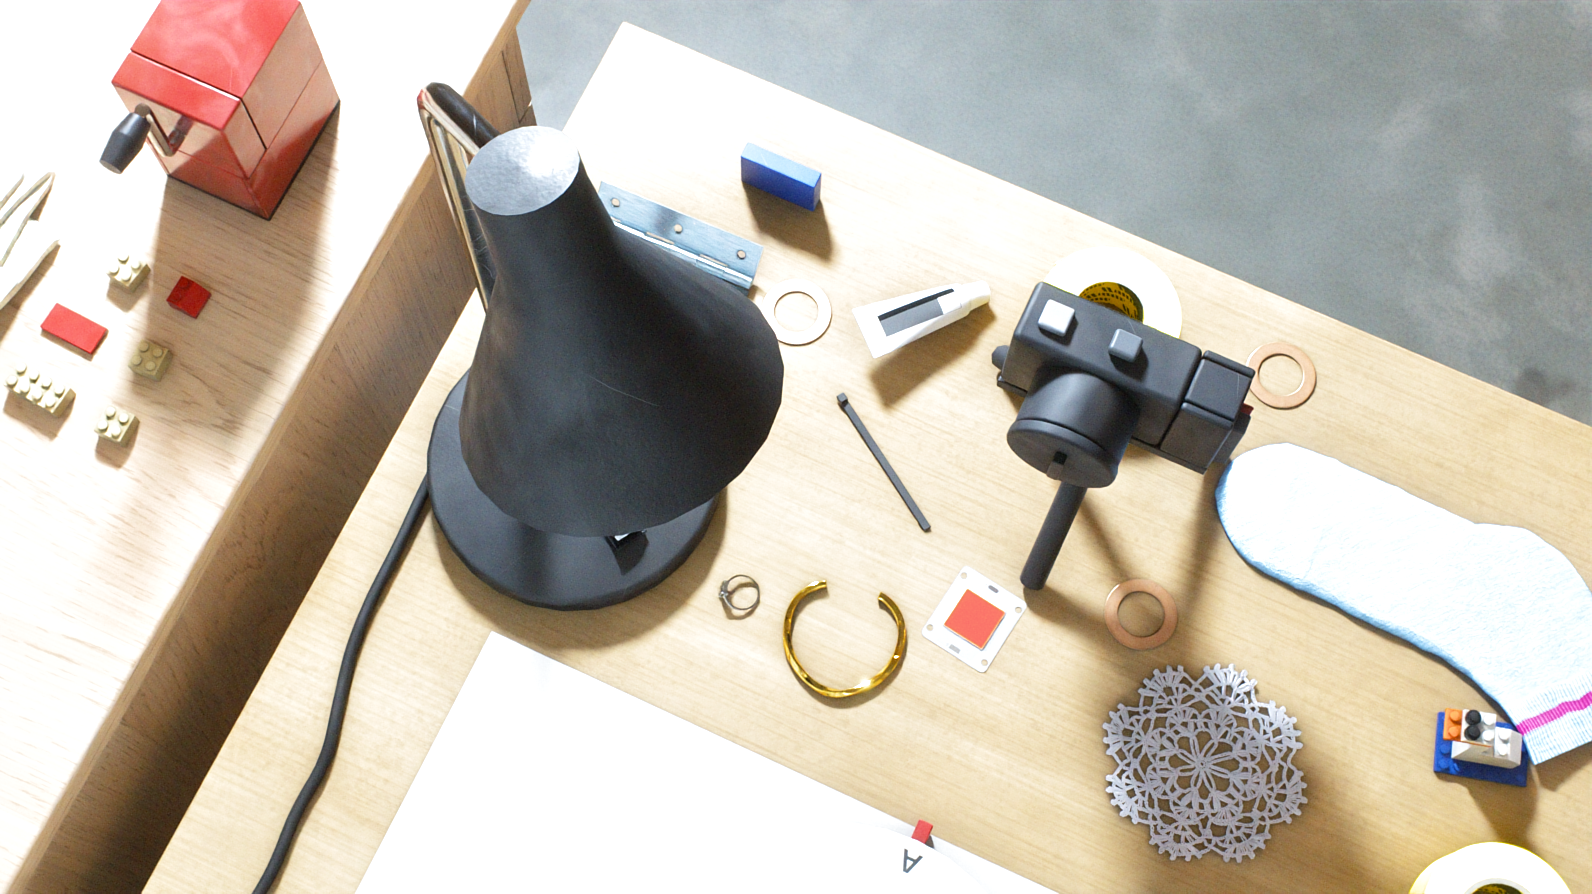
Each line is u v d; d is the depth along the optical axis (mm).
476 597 1127
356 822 1089
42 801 1030
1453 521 1141
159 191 1135
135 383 1100
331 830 1087
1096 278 1158
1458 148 2109
